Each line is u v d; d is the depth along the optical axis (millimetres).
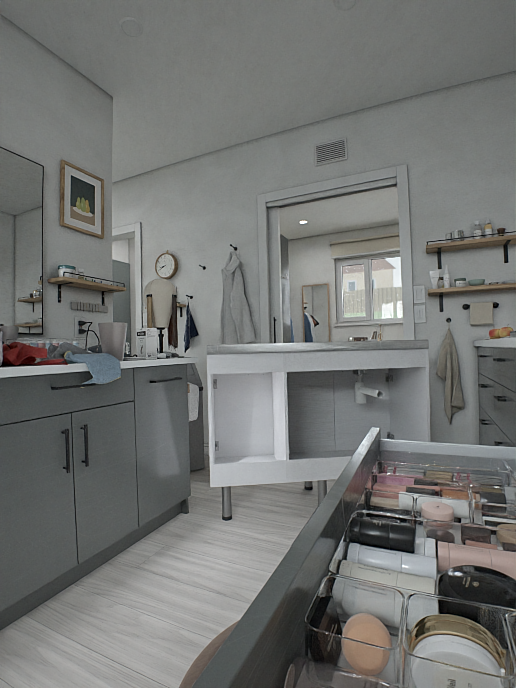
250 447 2304
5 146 1684
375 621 283
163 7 1681
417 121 2358
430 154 2326
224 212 2987
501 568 374
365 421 2387
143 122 2601
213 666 193
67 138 2002
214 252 3027
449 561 396
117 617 1166
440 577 351
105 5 1649
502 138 2149
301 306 5555
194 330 3094
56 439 1251
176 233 3195
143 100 2361
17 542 1106
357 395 2185
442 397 2301
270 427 2320
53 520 1224
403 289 2390
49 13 1666
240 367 1847
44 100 1868
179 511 1954
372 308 5154
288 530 1748
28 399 1165
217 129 2727
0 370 1064
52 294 1912
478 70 2120
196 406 2058
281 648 246
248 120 2626
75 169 2042
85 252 2110
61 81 1961
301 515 1905
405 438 2194
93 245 2164
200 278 3086
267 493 2215
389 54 2010
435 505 485
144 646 1043
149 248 3326
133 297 4819
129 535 1619
